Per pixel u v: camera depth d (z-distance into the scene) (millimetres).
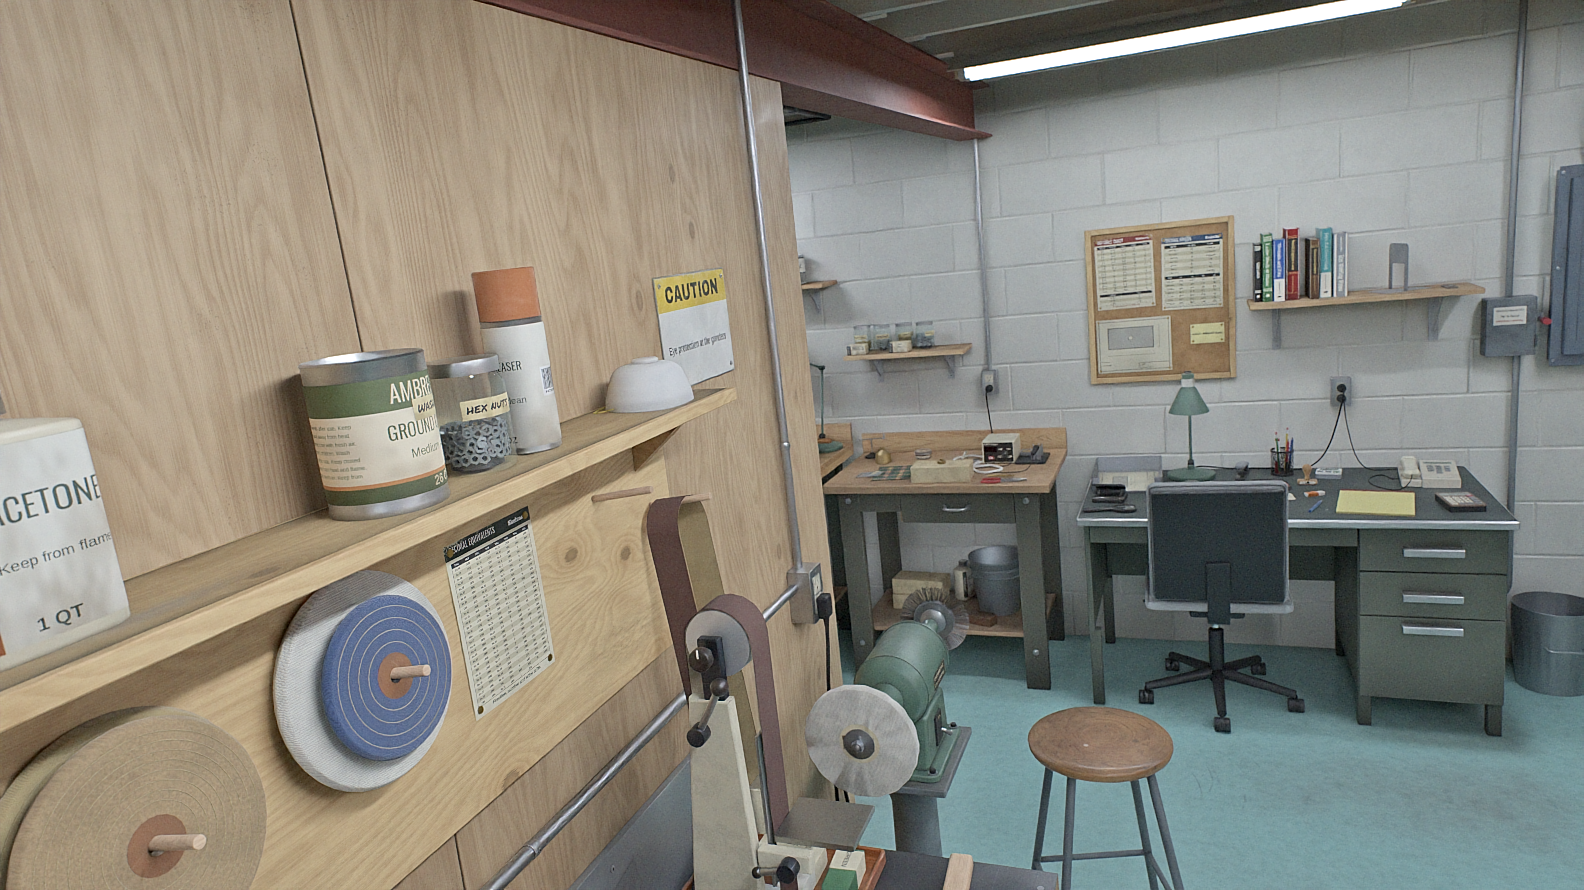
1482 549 3220
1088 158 3992
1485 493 3431
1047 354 4220
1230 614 3433
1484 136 3528
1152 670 4052
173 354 820
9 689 573
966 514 3931
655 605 1475
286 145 925
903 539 4647
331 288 967
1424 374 3750
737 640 1198
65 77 752
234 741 793
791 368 2046
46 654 623
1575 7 3369
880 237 4364
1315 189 3739
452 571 1078
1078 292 4119
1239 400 3994
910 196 4277
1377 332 3772
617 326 1436
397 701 929
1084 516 3643
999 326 4266
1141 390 4118
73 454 639
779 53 2175
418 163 1079
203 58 853
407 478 882
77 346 752
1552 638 3524
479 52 1176
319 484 948
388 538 821
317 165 956
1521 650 3624
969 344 4276
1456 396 3730
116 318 779
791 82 2062
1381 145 3637
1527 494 3722
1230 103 3775
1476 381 3697
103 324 770
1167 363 4044
